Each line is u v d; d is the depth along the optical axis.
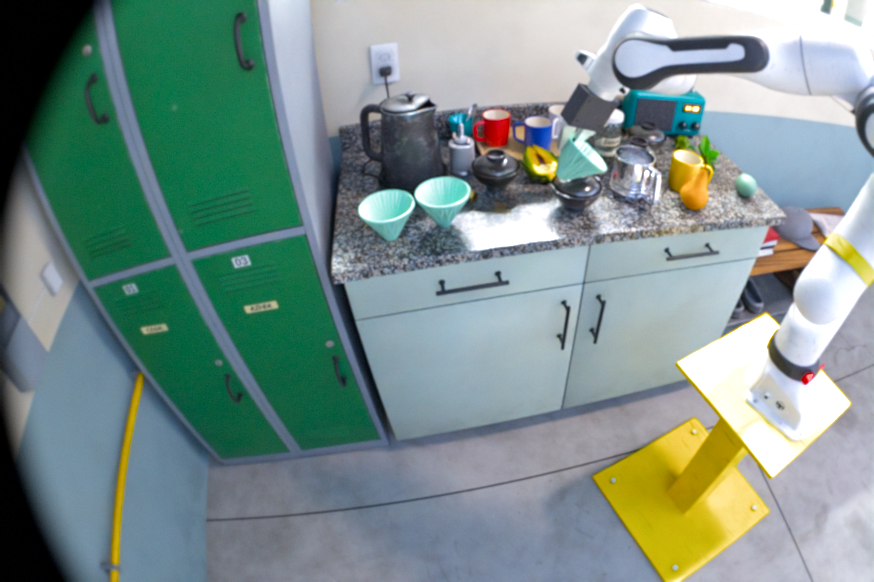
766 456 0.867
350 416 1.383
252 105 0.674
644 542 1.362
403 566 1.290
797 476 1.516
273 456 1.445
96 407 0.825
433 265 0.974
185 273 0.860
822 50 0.502
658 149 1.267
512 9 1.108
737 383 0.994
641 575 1.296
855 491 1.449
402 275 1.019
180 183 0.718
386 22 1.045
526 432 1.646
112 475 0.825
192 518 1.196
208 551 1.210
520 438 1.629
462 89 1.253
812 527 1.368
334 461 1.517
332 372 1.220
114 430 0.890
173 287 0.872
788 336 0.846
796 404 0.873
